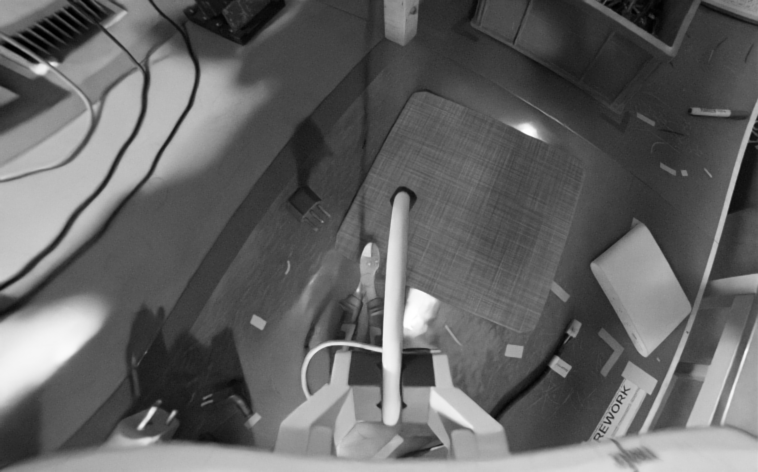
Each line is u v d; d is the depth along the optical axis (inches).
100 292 17.30
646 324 17.95
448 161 20.41
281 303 18.07
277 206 19.26
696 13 26.01
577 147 21.41
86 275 17.47
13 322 16.72
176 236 18.45
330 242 19.01
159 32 21.75
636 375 18.27
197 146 19.84
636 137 22.06
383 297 18.54
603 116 22.16
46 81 20.19
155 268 17.90
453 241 19.36
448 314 18.56
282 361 17.37
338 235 19.02
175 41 21.69
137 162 19.33
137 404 16.05
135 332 16.95
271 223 19.02
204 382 16.67
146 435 13.84
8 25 19.40
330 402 3.68
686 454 2.78
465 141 20.78
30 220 18.02
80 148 19.29
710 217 21.14
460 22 23.20
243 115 20.50
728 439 2.96
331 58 21.84
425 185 19.98
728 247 55.35
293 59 21.69
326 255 18.83
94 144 19.41
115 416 15.86
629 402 17.88
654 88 23.39
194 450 2.58
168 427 15.05
